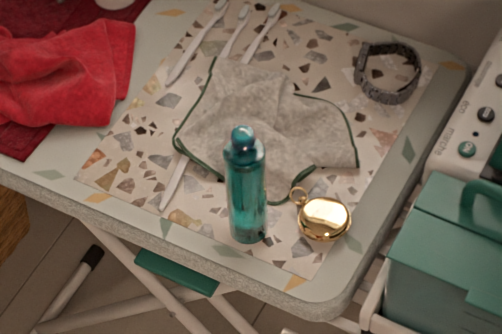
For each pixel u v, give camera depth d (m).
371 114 1.271
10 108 1.298
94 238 2.304
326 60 1.322
